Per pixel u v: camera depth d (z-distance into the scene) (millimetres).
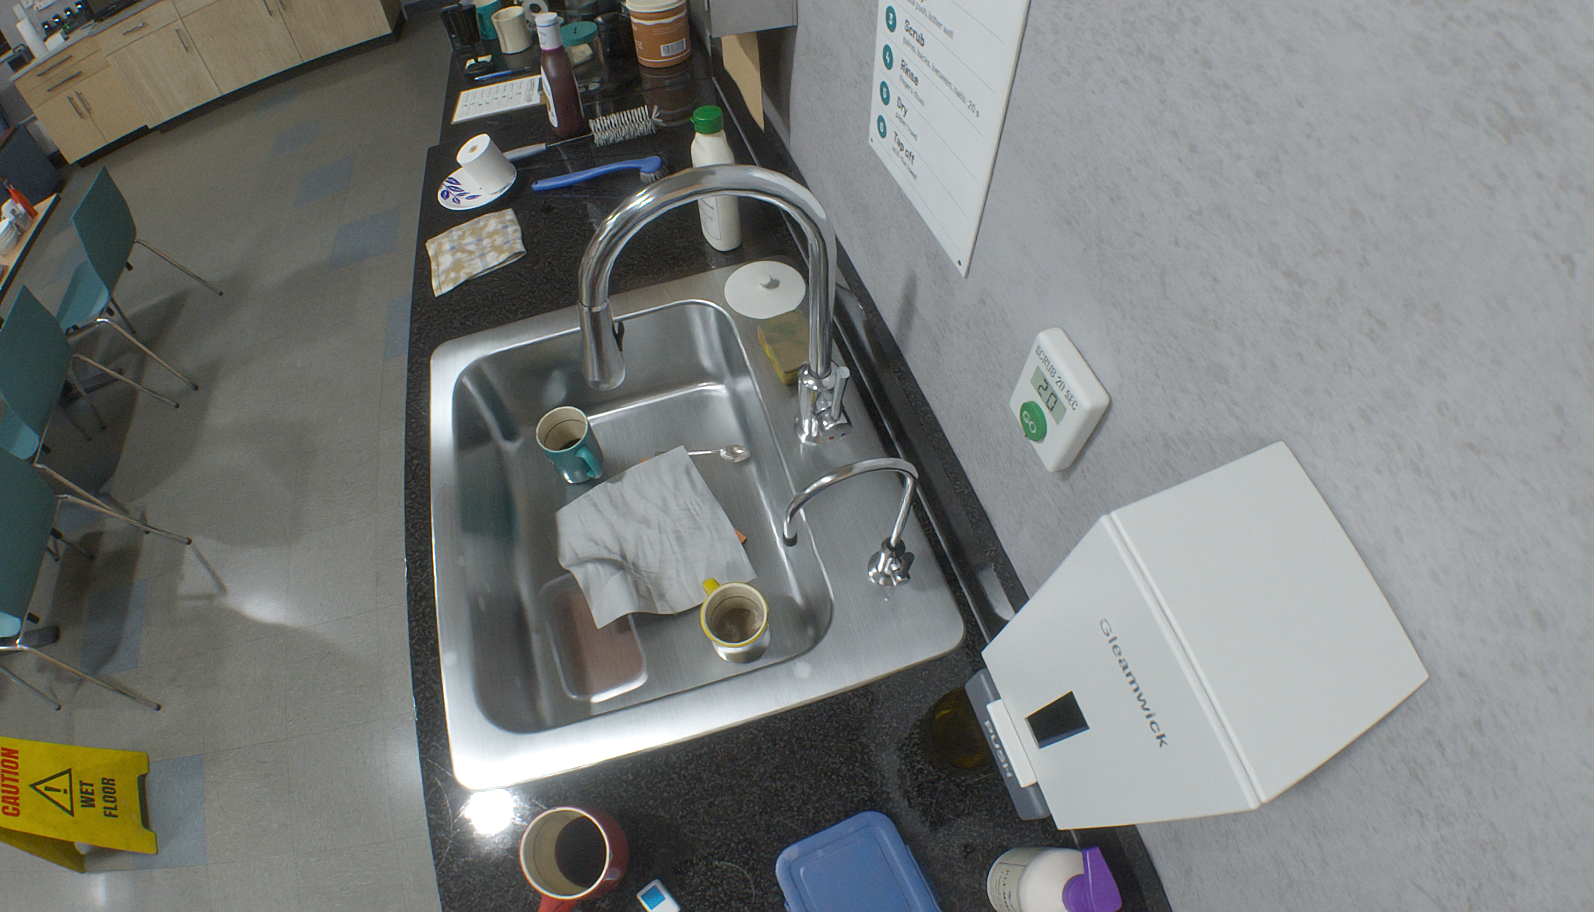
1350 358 235
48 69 2573
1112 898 378
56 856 1014
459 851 564
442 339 939
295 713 1444
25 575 1079
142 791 1268
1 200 2508
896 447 824
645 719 644
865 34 614
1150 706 252
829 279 619
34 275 2592
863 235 799
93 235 1575
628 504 979
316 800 1324
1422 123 173
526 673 824
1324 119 213
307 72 3515
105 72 2842
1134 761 271
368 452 1897
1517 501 169
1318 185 227
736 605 878
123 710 1388
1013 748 402
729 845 578
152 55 2868
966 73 459
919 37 507
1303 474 269
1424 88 167
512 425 1037
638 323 970
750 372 892
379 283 2323
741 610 894
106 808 1110
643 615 897
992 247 513
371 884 1226
